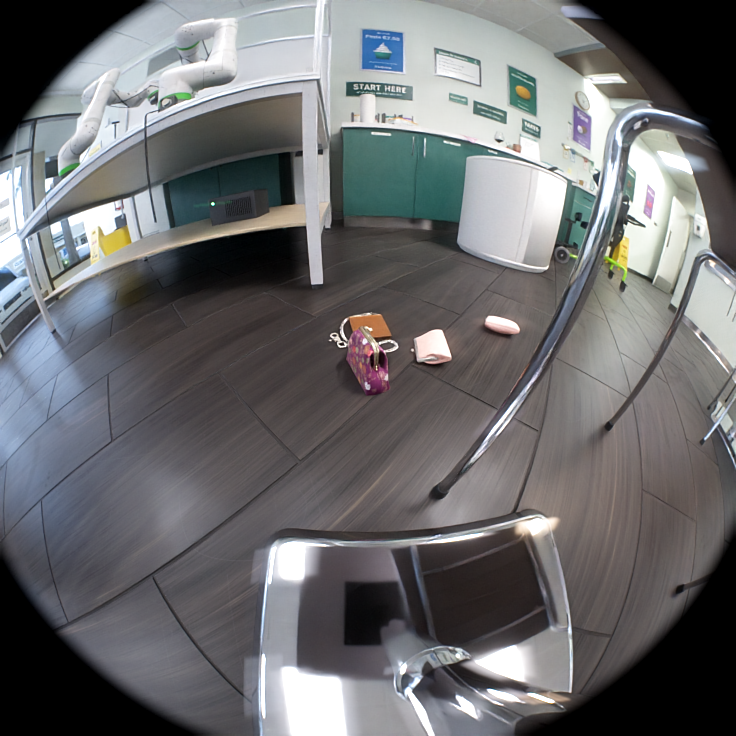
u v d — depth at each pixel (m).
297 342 0.585
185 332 0.627
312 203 0.649
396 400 0.445
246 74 0.874
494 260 1.217
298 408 0.427
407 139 1.422
